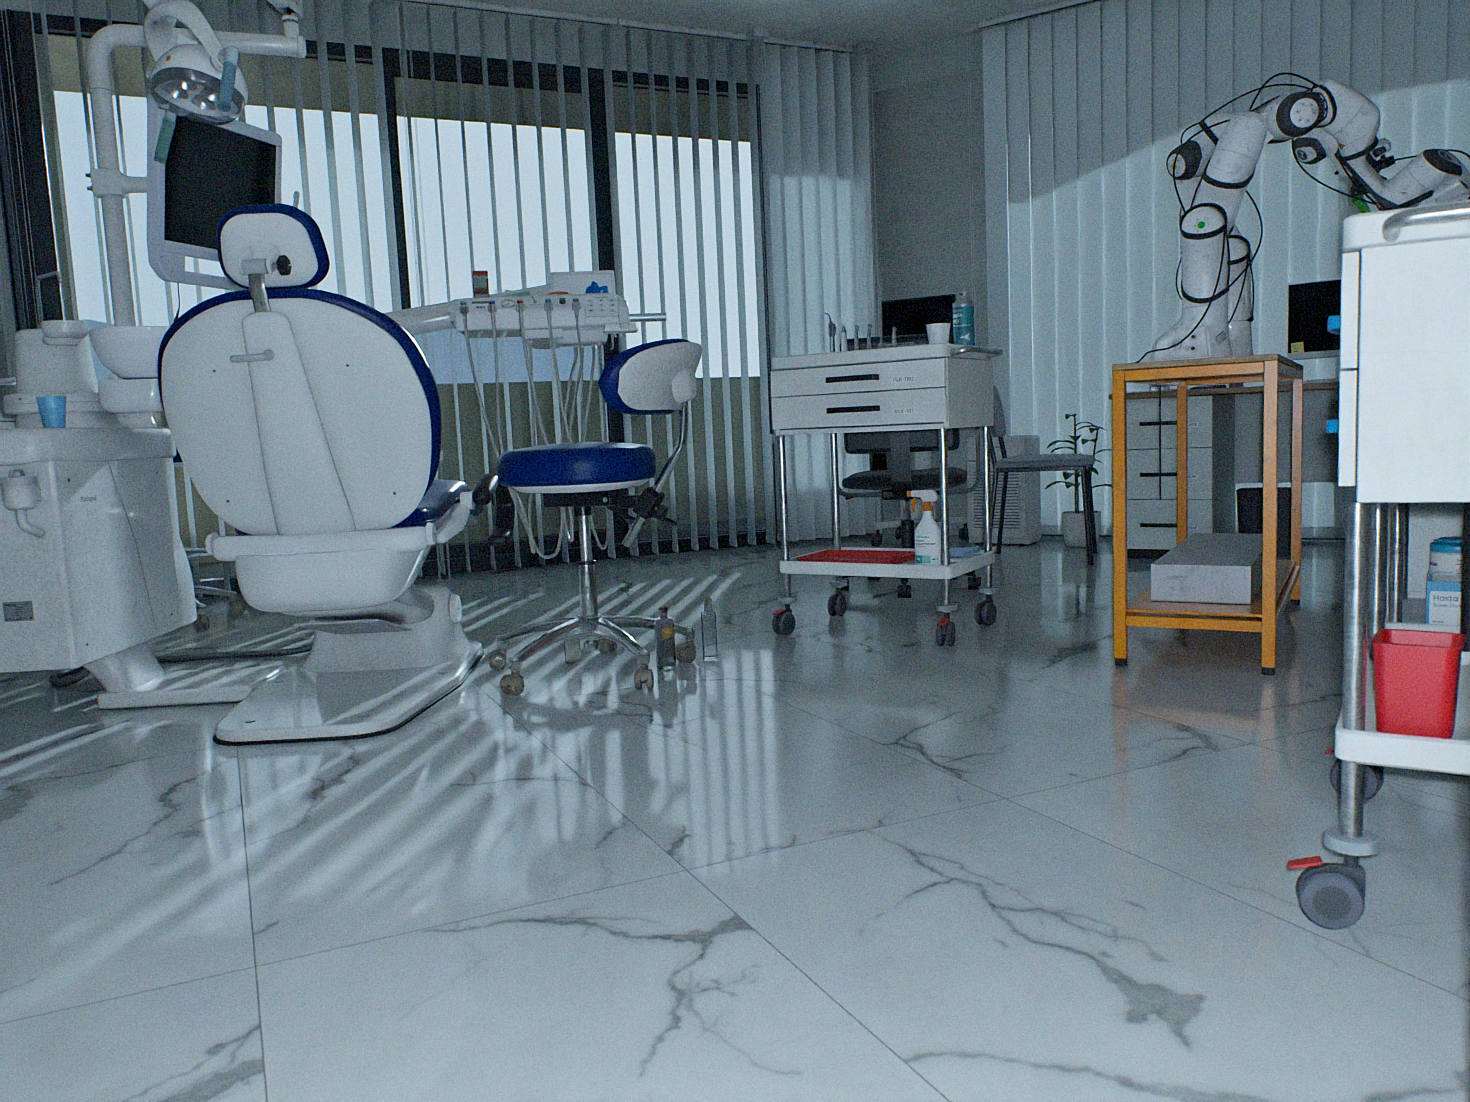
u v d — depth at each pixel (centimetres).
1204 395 472.9
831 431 340.1
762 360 608.0
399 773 224.4
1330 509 524.2
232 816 202.6
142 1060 122.2
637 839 181.9
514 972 138.5
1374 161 292.5
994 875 161.2
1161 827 176.8
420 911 157.8
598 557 591.3
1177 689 263.4
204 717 279.4
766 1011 126.5
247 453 263.9
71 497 273.2
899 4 554.5
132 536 302.2
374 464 267.5
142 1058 122.6
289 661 348.1
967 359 330.9
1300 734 223.2
